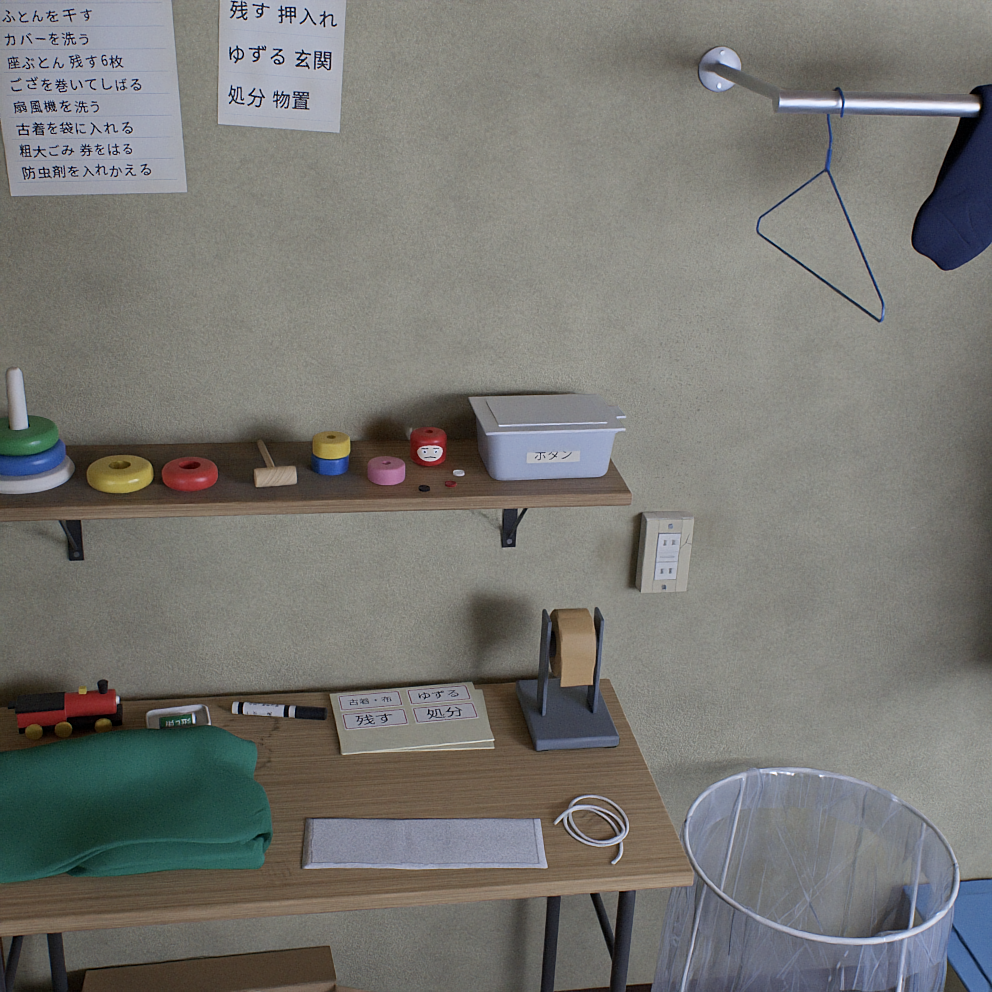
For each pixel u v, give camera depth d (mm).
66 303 1752
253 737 1896
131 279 1753
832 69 1788
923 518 2093
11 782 1739
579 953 2339
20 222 1703
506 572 2015
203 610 1961
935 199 1581
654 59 1746
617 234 1832
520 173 1778
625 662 2113
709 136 1798
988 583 2162
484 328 1856
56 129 1664
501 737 1924
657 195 1819
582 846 1715
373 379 1860
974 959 2212
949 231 1587
